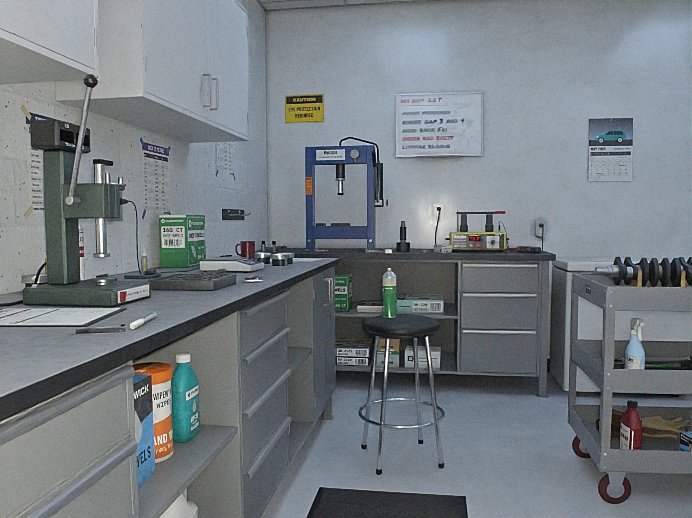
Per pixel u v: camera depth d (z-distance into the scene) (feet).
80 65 4.969
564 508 7.099
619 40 12.862
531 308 11.576
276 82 14.141
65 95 6.207
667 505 7.091
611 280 8.543
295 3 13.601
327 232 13.016
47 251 4.861
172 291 5.628
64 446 2.844
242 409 5.552
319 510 7.061
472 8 13.313
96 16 5.191
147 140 8.324
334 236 12.998
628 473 8.046
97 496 3.126
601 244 13.222
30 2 4.310
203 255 9.082
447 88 13.524
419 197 13.794
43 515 2.572
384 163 13.868
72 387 2.921
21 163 5.725
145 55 6.117
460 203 13.655
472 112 13.443
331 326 10.443
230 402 5.469
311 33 13.929
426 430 9.880
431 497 7.377
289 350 8.697
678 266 7.870
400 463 8.533
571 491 7.549
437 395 11.863
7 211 5.537
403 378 13.168
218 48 8.214
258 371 6.088
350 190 14.037
